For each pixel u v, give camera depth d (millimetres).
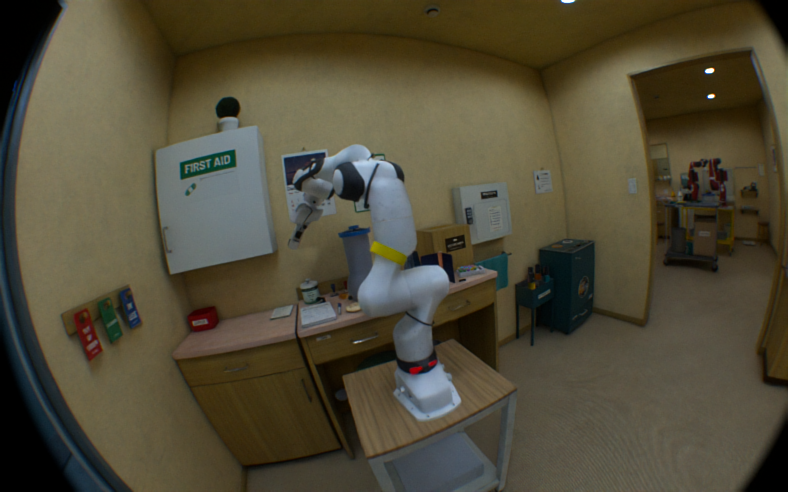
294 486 778
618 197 1624
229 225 941
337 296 1257
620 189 1593
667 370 917
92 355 232
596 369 1273
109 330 341
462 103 1629
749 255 1287
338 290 1344
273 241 1106
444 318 1153
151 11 414
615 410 884
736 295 982
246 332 928
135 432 278
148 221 725
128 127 535
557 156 2097
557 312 1858
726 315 908
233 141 920
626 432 707
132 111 543
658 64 945
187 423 583
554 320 1895
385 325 1035
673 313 1401
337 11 1037
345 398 1231
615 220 1687
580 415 972
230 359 812
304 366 946
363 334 997
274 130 1167
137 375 424
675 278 1915
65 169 210
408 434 515
